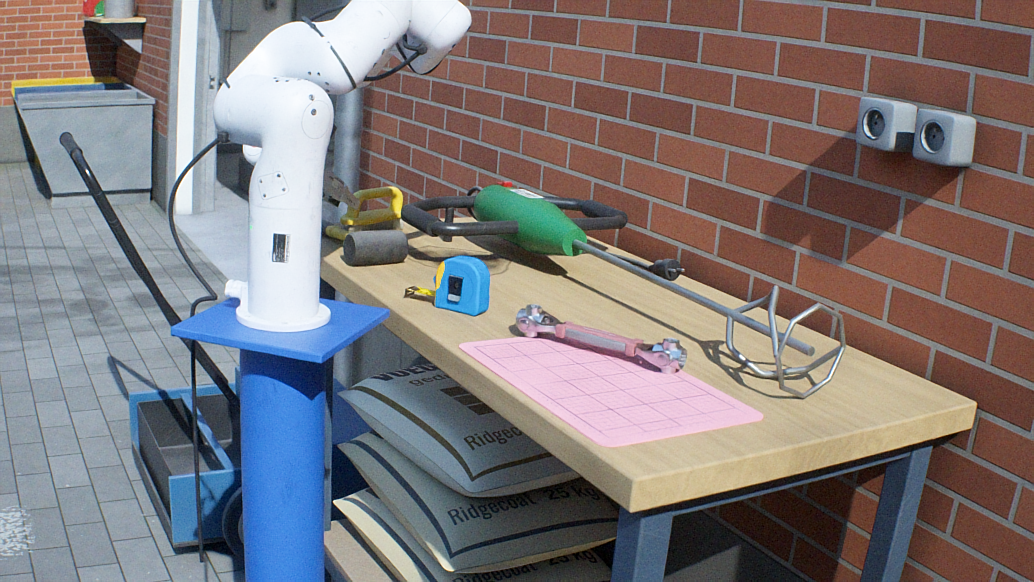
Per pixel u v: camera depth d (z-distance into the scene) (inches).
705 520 74.72
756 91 66.93
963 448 54.10
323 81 52.35
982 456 52.91
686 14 72.40
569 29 85.66
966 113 52.31
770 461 45.33
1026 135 48.92
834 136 61.25
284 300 52.39
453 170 106.03
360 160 128.03
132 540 97.27
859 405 51.34
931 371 55.96
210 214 242.34
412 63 62.45
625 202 80.78
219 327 52.13
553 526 71.09
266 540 55.62
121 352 147.88
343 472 99.64
